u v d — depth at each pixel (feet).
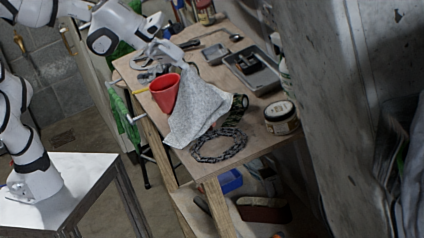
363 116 4.485
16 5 8.819
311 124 5.329
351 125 4.648
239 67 9.781
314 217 10.674
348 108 4.576
